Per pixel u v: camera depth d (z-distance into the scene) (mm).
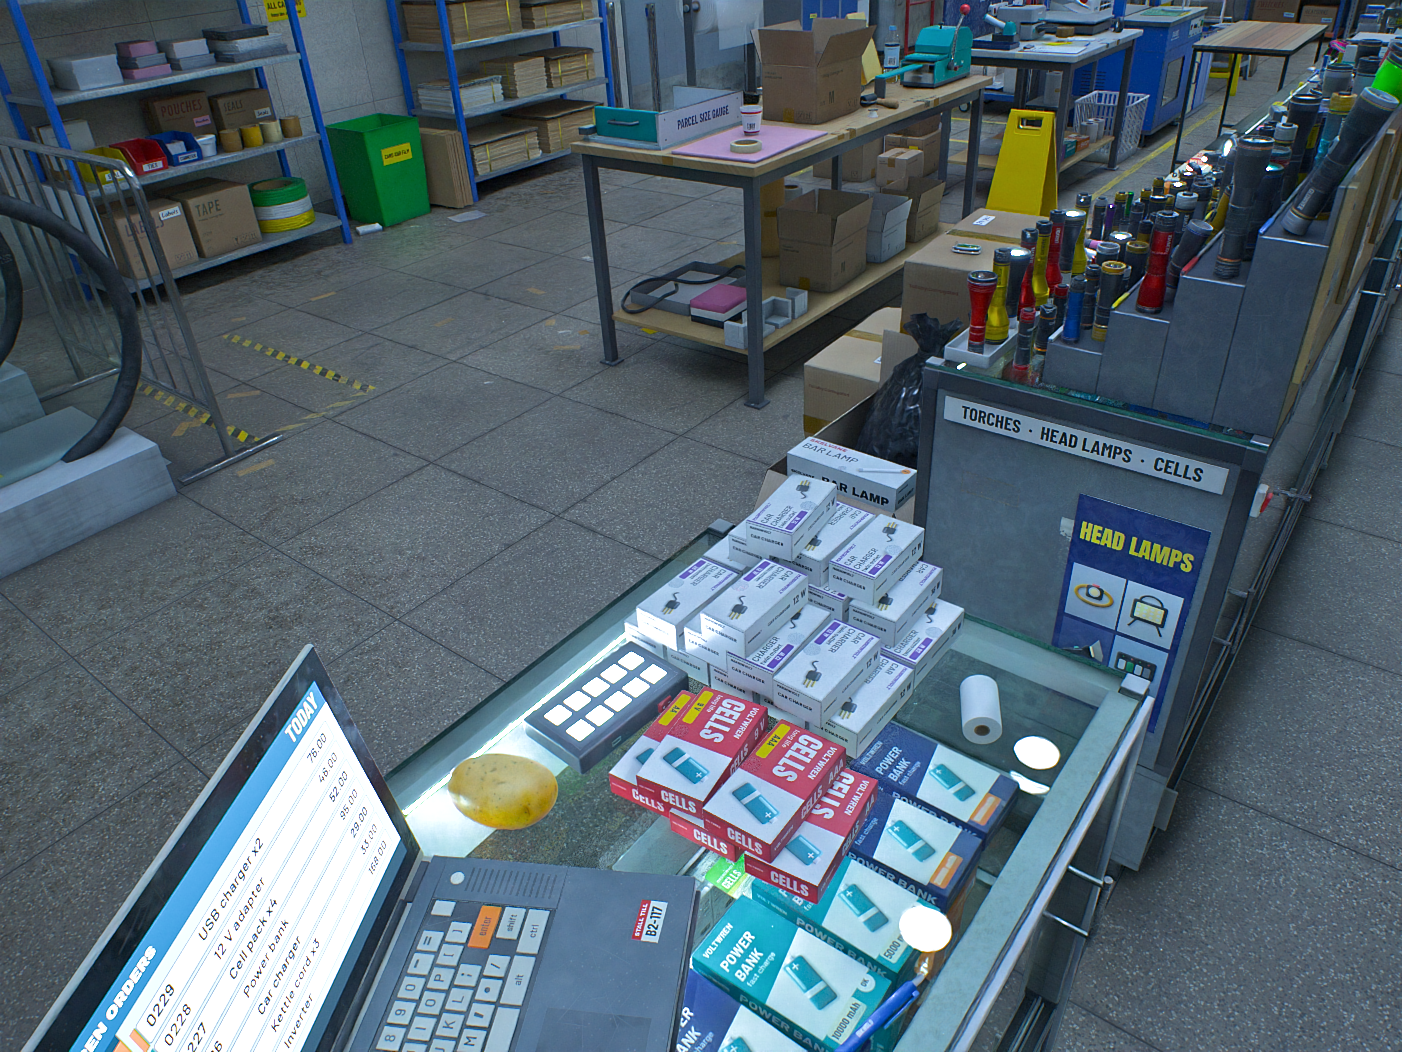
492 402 3637
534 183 6354
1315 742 2060
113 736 2246
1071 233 1705
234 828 572
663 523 2896
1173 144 6503
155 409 3738
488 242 5318
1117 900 1770
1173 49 6223
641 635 1035
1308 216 1143
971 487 1575
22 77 4397
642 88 7647
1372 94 1044
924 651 979
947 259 2078
